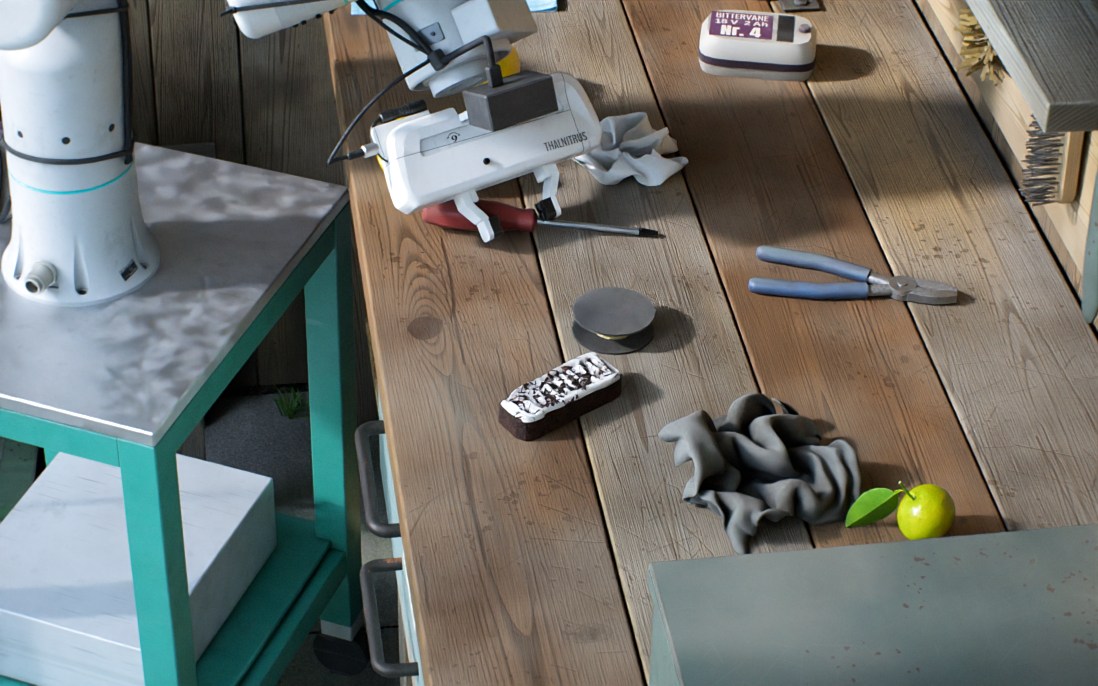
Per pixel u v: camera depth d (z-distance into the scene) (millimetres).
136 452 2282
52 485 2759
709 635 1567
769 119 2403
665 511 1926
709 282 2177
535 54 2493
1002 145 2368
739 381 2063
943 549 1639
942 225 2261
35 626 2588
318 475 2801
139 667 2567
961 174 2333
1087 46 1572
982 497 1949
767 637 1566
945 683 1536
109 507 2732
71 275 2410
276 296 2481
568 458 1976
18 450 3224
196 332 2389
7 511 3139
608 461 1974
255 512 2753
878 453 1991
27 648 2613
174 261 2485
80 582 2631
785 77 2460
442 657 1788
